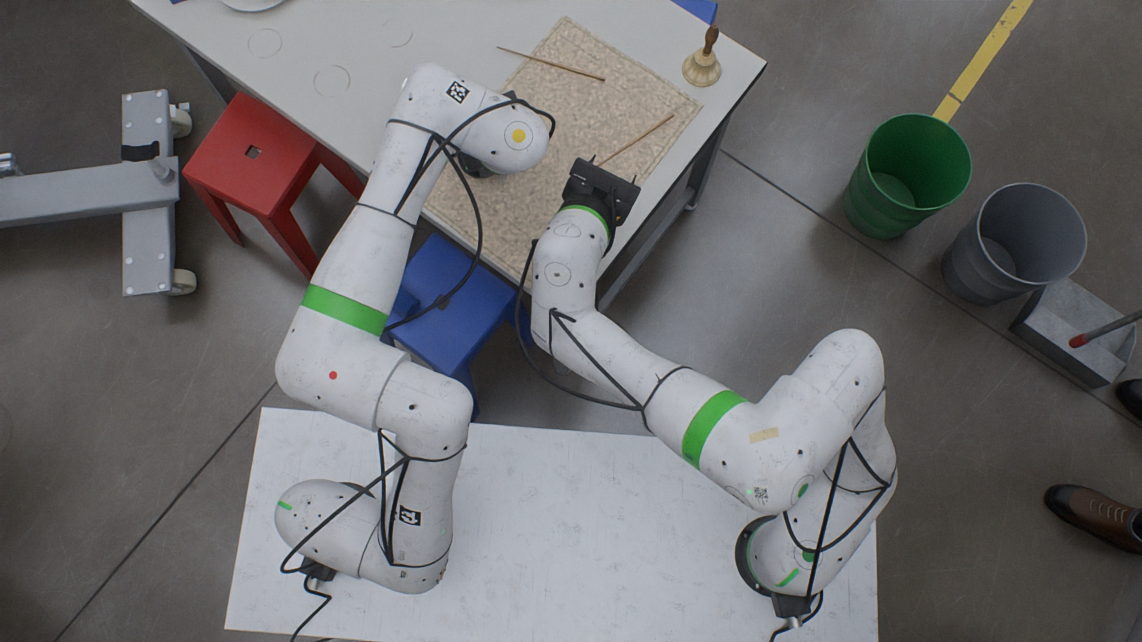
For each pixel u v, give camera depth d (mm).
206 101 2663
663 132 1811
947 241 2536
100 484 2348
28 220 2363
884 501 1539
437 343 1991
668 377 1298
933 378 2425
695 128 1818
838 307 2481
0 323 2471
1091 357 2345
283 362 1249
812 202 2570
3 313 2479
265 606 1705
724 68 1856
